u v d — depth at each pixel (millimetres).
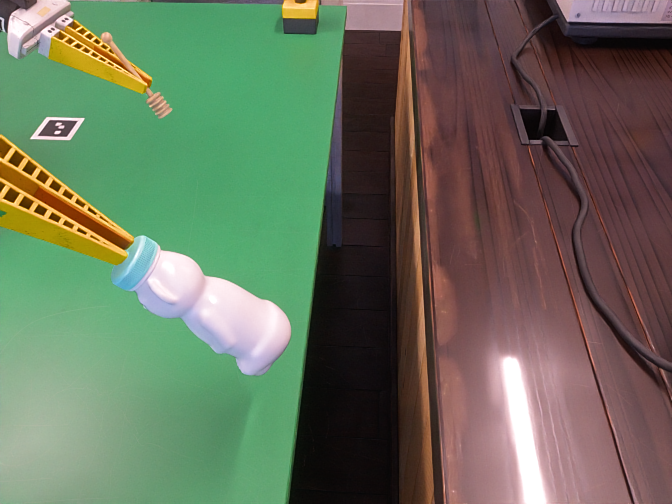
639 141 571
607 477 331
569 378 378
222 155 907
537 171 538
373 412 1391
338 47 1172
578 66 683
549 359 389
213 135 947
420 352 836
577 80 659
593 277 442
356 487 1262
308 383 1450
